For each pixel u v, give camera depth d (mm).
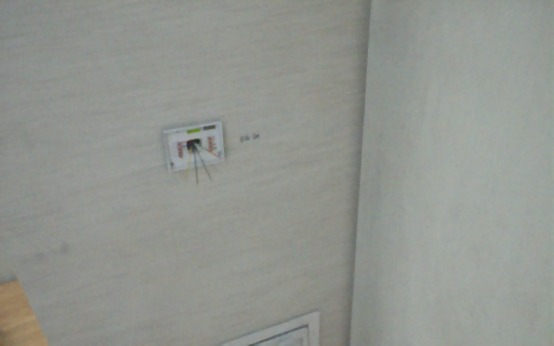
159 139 951
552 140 642
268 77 973
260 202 1129
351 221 1278
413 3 848
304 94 1025
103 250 1032
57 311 1067
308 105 1043
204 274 1176
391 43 941
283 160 1092
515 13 650
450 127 833
